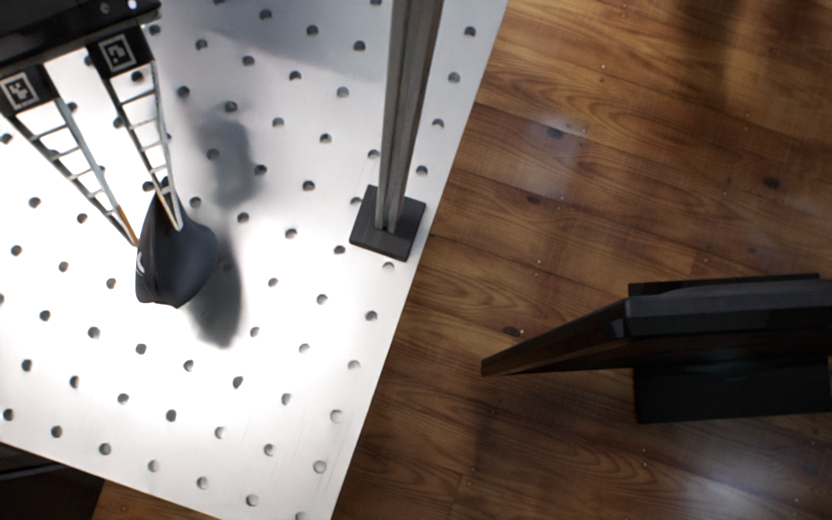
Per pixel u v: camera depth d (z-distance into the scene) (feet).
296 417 1.809
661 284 4.375
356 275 1.834
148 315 1.821
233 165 1.849
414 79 0.963
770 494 4.341
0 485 2.961
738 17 4.533
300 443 1.805
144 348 1.855
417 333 4.378
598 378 4.374
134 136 1.369
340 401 1.813
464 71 1.873
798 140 4.486
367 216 1.805
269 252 1.836
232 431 1.805
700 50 4.516
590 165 4.459
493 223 4.427
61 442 1.798
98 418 1.803
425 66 0.922
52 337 1.815
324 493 1.798
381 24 1.878
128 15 1.231
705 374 4.342
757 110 4.496
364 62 1.871
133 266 1.829
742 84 4.505
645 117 4.483
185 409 1.807
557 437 4.348
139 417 1.805
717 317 1.914
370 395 1.815
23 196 1.837
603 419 4.358
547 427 4.351
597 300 4.405
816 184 4.469
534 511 4.318
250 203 1.843
